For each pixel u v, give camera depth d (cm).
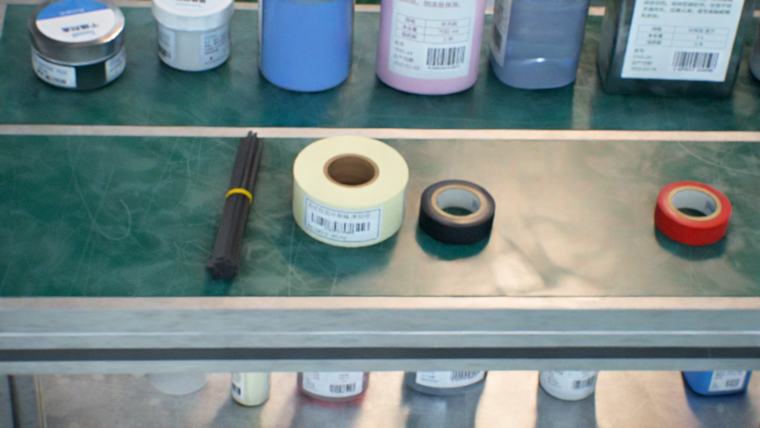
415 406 164.4
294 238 110.4
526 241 111.8
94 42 136.3
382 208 108.7
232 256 106.6
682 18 138.5
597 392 167.7
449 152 119.1
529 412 164.8
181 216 111.4
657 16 138.3
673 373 170.6
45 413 160.5
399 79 141.1
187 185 114.1
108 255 107.8
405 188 110.3
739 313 108.1
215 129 119.4
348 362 108.6
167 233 109.9
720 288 109.3
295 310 105.1
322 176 110.1
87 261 107.2
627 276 109.6
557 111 141.2
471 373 164.4
